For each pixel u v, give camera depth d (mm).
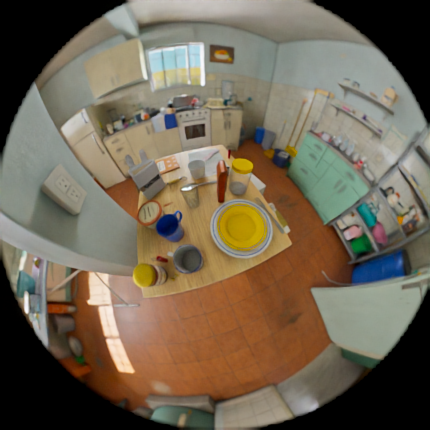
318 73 529
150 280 209
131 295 711
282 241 377
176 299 766
